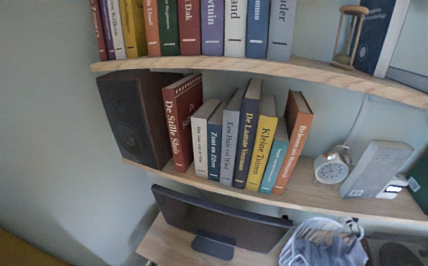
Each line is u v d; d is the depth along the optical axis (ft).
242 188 1.404
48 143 1.300
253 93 1.057
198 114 1.247
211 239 2.260
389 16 0.561
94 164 1.961
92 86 1.741
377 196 1.121
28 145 1.093
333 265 1.340
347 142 1.478
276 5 0.639
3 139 0.871
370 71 0.783
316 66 0.758
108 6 0.880
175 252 2.247
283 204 1.272
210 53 0.897
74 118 1.580
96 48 1.645
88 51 1.552
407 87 0.615
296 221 2.557
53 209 1.365
